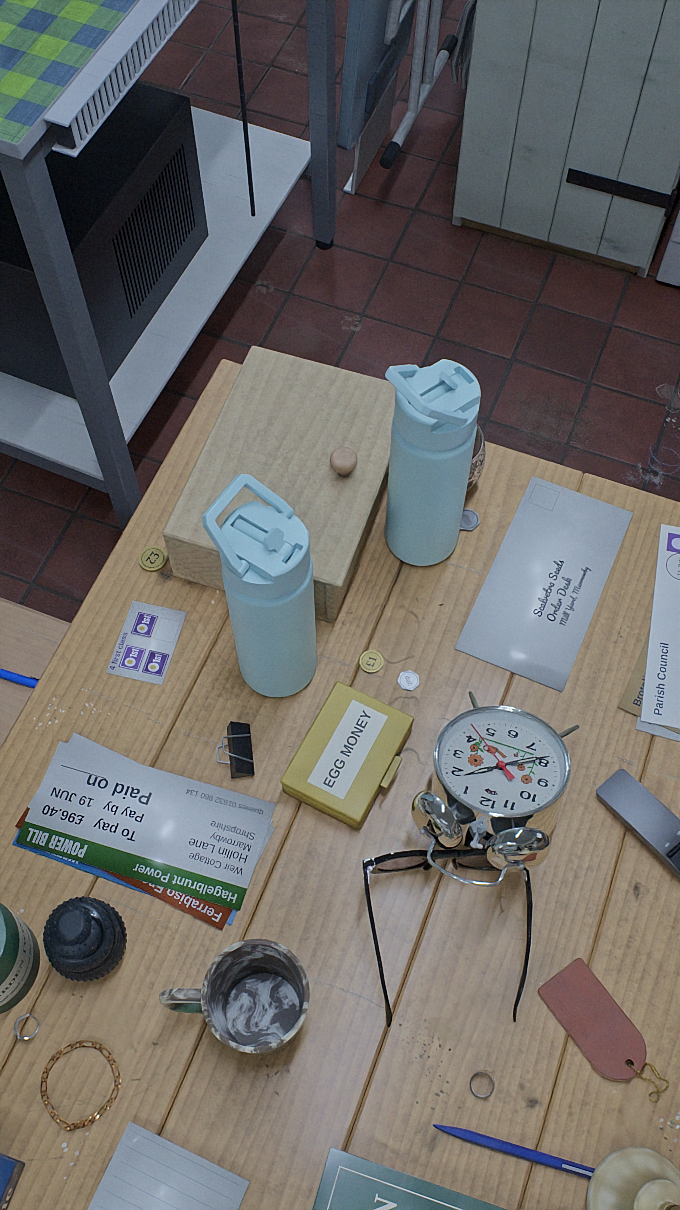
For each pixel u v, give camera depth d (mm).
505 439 2099
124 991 930
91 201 1668
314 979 934
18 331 1752
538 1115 884
